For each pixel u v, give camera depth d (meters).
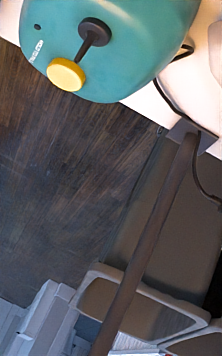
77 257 4.174
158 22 0.446
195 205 1.132
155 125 2.112
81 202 3.140
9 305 7.856
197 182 0.674
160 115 0.723
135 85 0.517
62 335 4.991
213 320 1.040
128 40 0.458
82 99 2.173
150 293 1.011
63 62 0.517
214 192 1.157
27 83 2.243
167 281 1.046
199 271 1.073
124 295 0.607
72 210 3.318
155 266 1.055
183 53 0.592
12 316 7.790
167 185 0.678
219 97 0.636
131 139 2.283
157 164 1.176
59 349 4.933
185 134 0.720
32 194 3.379
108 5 0.435
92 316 1.452
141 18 0.440
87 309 1.455
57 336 4.973
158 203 0.667
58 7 0.457
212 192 1.156
